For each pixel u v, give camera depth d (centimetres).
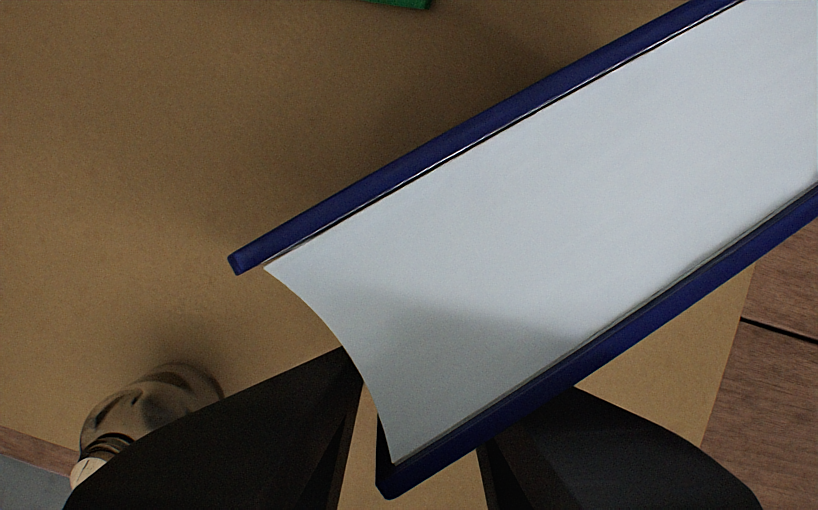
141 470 7.7
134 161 29.5
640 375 31.1
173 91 29.5
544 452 8.6
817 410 31.9
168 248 29.8
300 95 29.8
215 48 29.5
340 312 9.7
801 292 31.6
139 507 7.0
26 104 29.1
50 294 29.5
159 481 7.5
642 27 9.4
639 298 9.9
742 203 9.9
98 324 29.7
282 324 30.2
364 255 9.7
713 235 9.9
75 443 29.8
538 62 30.3
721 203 9.9
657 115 9.8
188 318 29.9
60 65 29.2
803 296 31.6
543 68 30.4
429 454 9.5
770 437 31.8
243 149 29.8
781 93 9.9
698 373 31.3
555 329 9.9
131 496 7.1
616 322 9.9
